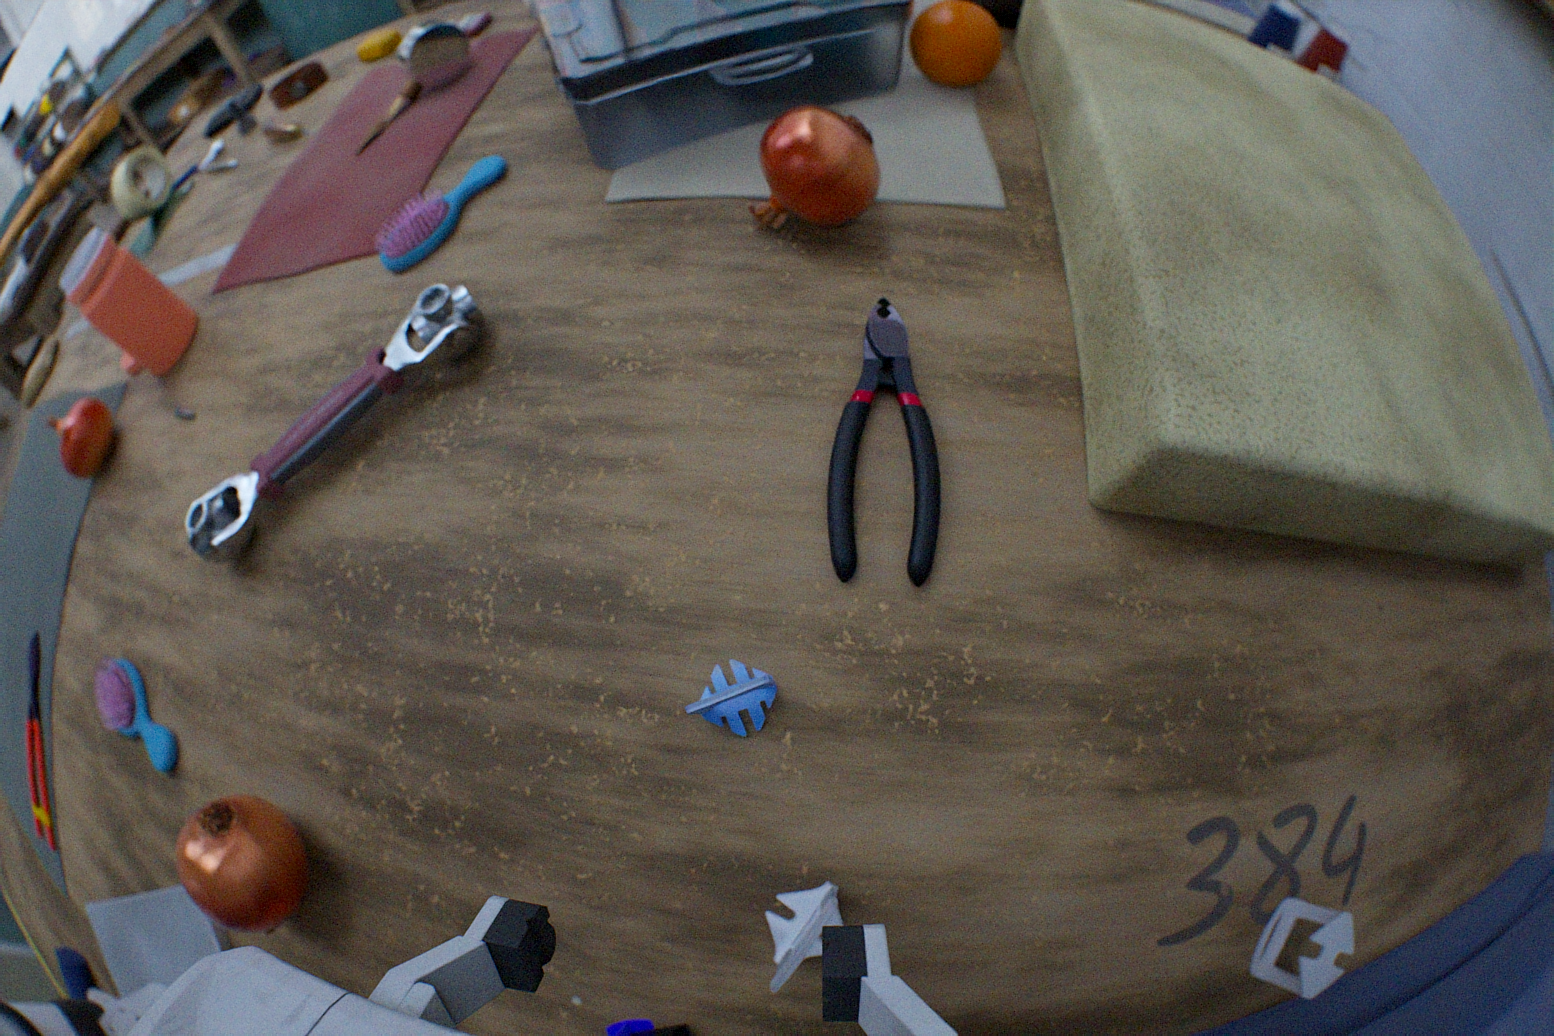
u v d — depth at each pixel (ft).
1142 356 0.762
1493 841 0.585
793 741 0.818
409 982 0.281
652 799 0.793
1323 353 0.721
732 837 0.772
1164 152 0.887
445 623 0.894
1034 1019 0.648
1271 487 0.710
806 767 0.804
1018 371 1.018
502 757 0.817
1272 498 0.736
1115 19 1.111
